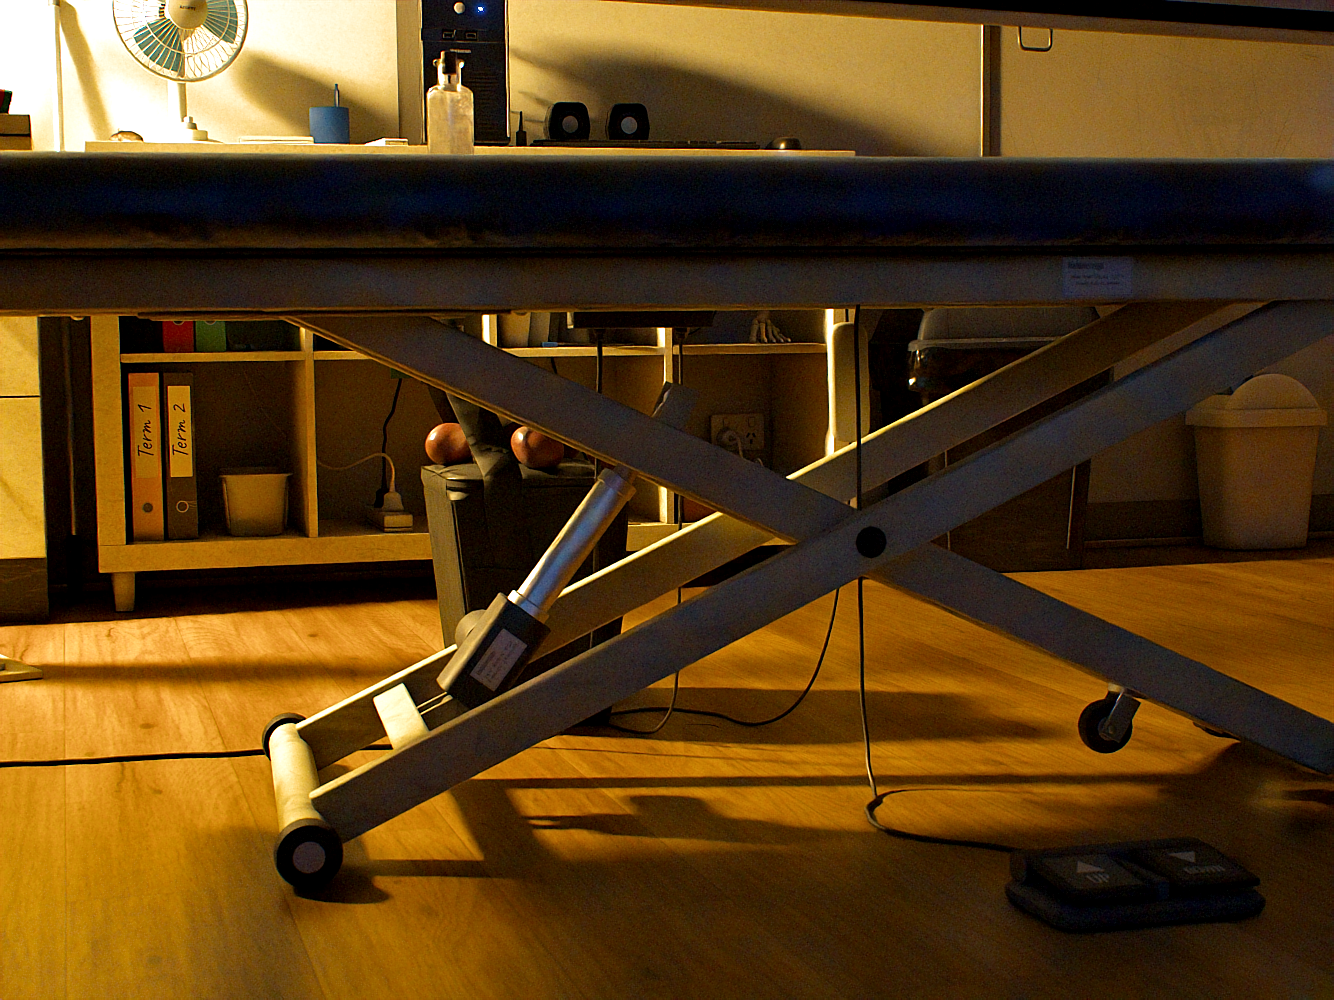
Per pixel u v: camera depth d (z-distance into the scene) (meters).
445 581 2.879
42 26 4.192
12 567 3.830
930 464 4.353
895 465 2.532
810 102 4.637
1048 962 1.711
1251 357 2.211
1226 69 4.890
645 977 1.682
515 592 2.267
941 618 3.737
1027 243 2.038
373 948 1.771
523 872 2.013
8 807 2.322
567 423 2.131
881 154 4.691
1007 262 2.108
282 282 1.965
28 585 3.840
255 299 1.961
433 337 2.097
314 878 1.954
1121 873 1.835
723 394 4.632
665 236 1.950
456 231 1.906
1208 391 2.204
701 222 1.946
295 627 3.719
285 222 1.870
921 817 2.220
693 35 4.554
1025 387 2.558
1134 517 4.916
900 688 3.015
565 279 2.018
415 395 4.448
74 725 2.807
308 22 4.331
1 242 1.838
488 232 1.913
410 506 4.462
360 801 2.055
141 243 1.864
